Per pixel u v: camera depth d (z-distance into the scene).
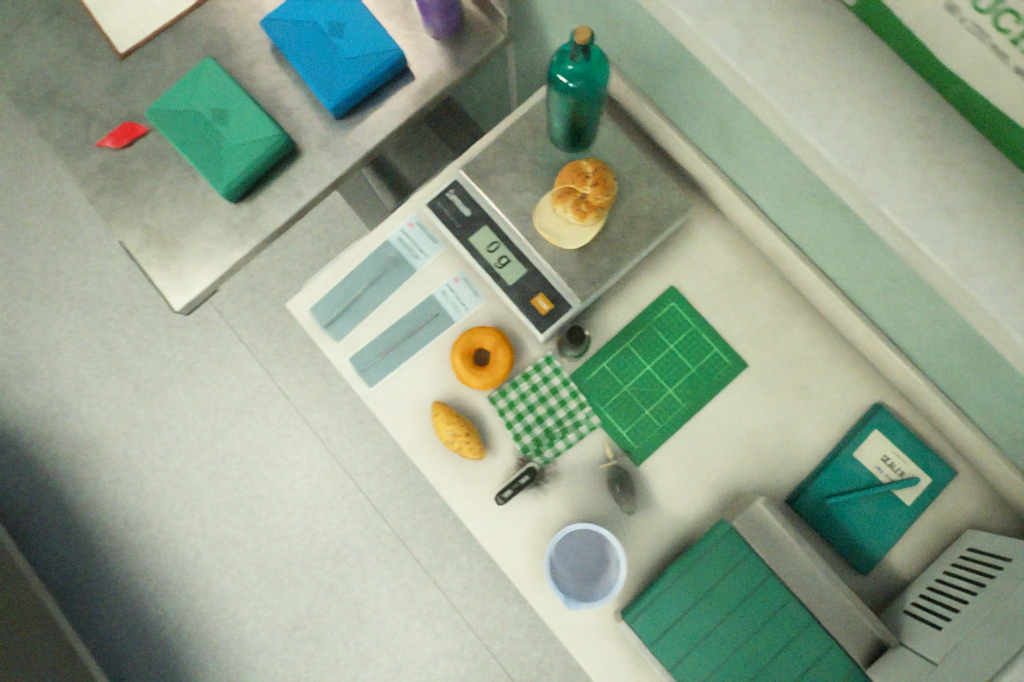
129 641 1.777
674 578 0.836
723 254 0.977
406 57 1.011
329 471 1.826
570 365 0.961
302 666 1.746
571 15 0.969
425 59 1.029
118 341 1.916
